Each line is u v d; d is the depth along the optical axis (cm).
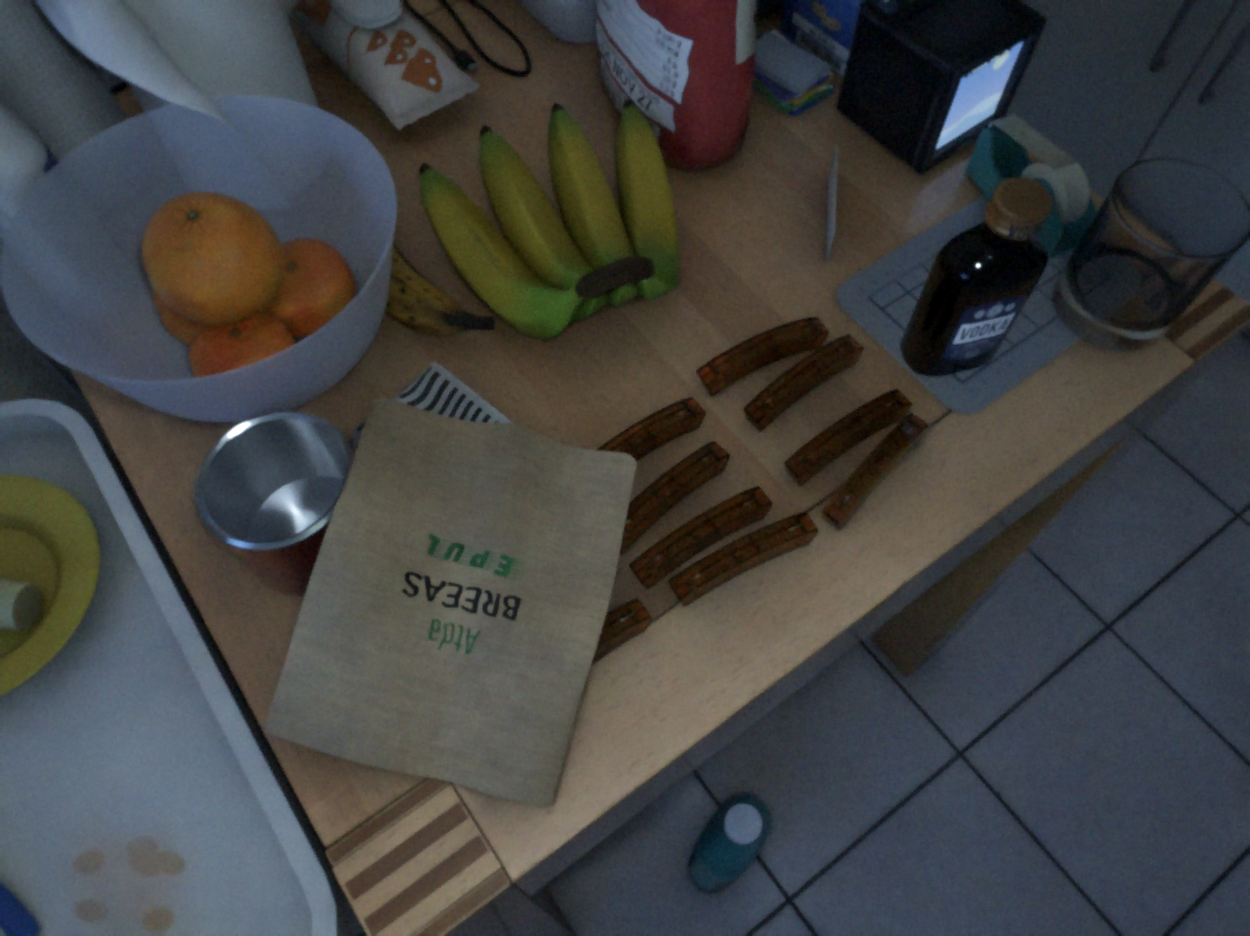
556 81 75.7
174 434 59.1
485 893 46.1
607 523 53.2
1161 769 121.9
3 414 60.4
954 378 61.0
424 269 65.9
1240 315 63.9
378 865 46.7
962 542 56.3
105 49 51.9
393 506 50.1
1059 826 118.4
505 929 58.4
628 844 117.2
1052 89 159.0
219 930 47.8
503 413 59.9
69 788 51.2
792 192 69.6
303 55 77.2
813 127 73.1
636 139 64.5
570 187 63.6
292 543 47.5
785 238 67.4
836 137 72.5
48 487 58.4
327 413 59.9
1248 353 154.9
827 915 113.3
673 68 62.6
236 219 51.5
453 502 52.2
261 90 61.8
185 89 55.2
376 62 70.0
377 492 49.7
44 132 61.0
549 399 60.5
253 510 55.3
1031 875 115.6
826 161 71.2
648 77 65.2
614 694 51.0
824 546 55.4
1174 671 128.3
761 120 73.5
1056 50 154.5
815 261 66.3
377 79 70.1
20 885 48.8
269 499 56.2
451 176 70.4
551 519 53.6
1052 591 134.1
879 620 59.6
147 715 53.2
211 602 53.6
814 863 116.2
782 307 64.3
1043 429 59.4
